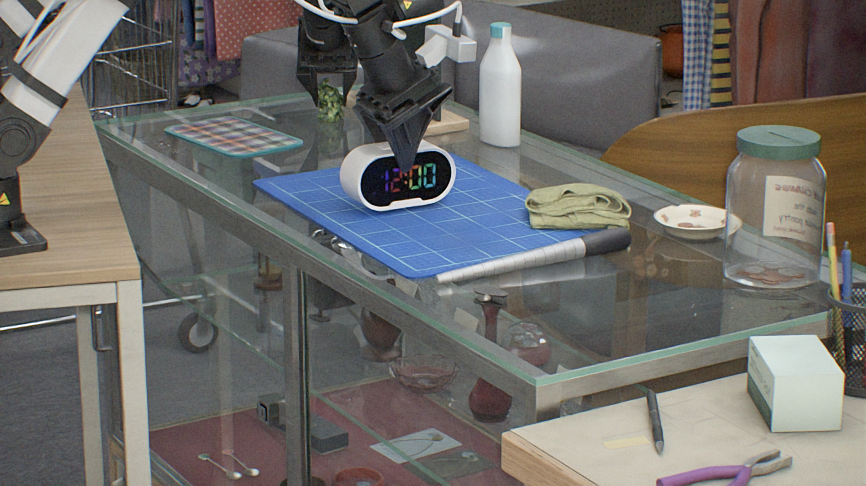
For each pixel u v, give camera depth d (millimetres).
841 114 2987
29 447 4223
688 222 2484
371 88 2512
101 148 2697
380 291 2272
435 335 2179
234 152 2803
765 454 1911
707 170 2968
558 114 4722
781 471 1901
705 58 4477
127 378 2268
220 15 6031
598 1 6588
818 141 2235
